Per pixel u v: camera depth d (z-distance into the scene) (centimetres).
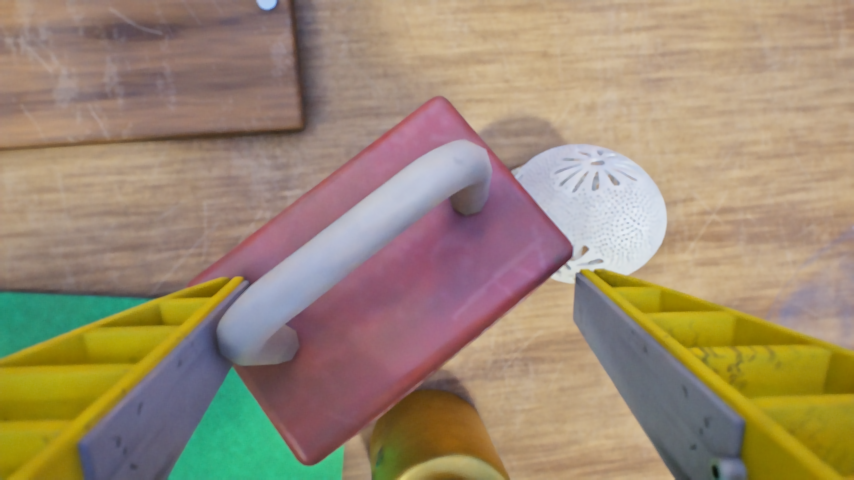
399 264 11.5
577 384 30.3
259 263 11.7
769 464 5.5
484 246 11.5
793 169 30.3
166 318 9.9
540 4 27.4
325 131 26.9
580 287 11.2
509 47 27.5
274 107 25.1
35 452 5.8
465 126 12.1
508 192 11.7
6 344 25.8
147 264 26.6
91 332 8.5
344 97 26.8
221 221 26.8
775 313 31.2
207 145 26.3
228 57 24.6
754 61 29.2
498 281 11.4
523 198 11.7
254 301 8.3
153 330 8.5
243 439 27.8
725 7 28.6
